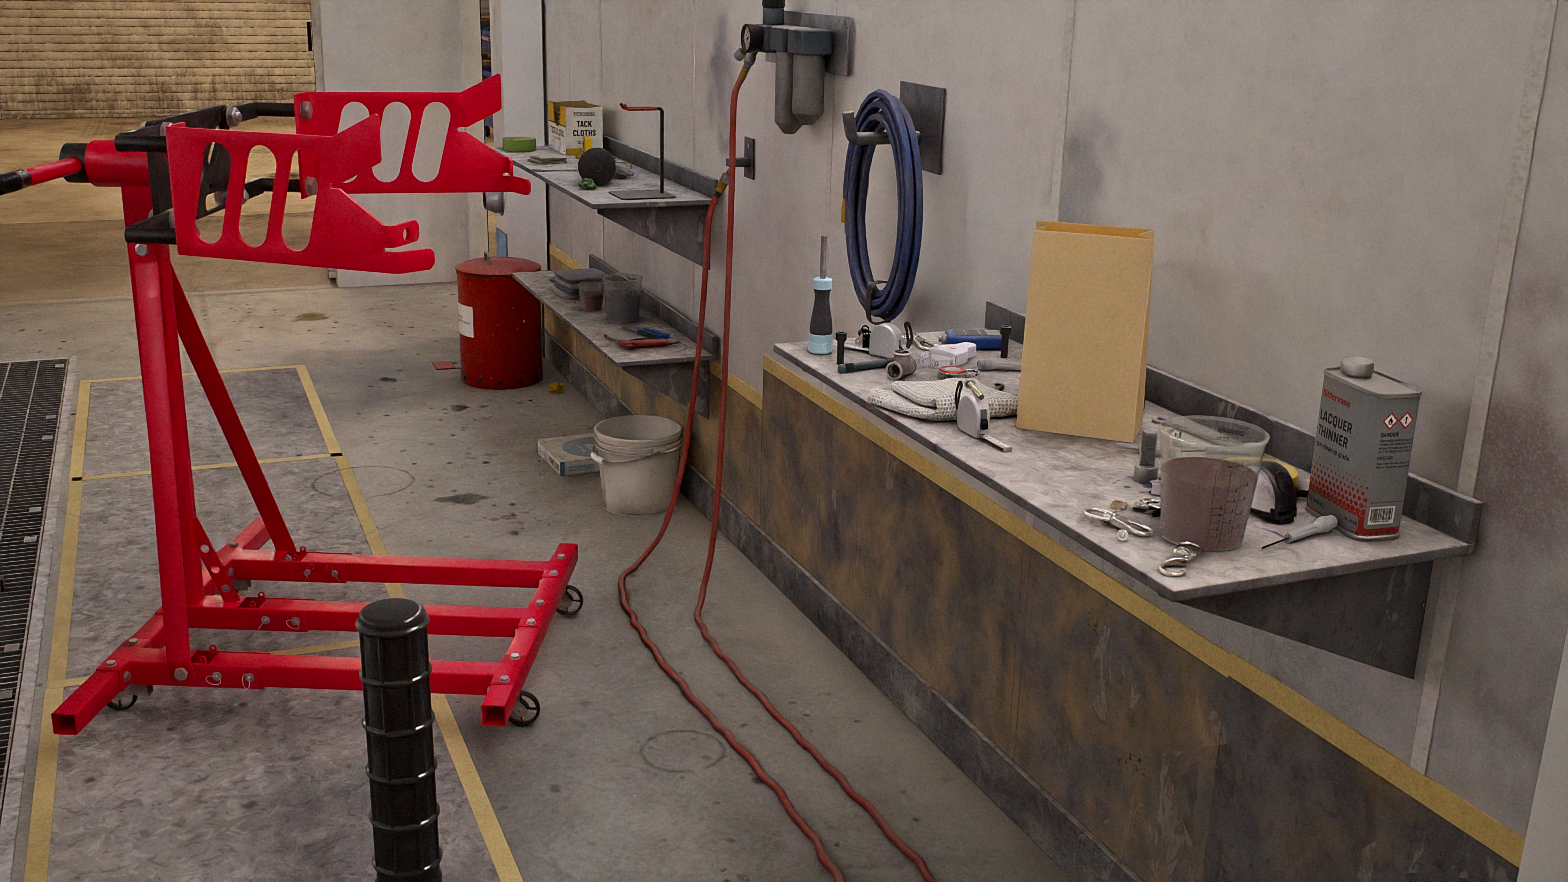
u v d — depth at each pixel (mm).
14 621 3558
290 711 3159
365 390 5493
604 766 2979
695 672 3382
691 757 3021
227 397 3375
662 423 4446
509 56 5573
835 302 3375
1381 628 1797
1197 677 2268
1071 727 2613
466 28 6961
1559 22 1586
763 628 3614
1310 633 1754
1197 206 2170
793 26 3328
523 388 5570
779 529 3817
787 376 3668
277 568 3599
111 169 3028
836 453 3439
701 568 3962
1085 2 2377
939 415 2126
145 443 4842
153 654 3103
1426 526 1784
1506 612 1725
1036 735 2727
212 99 14344
